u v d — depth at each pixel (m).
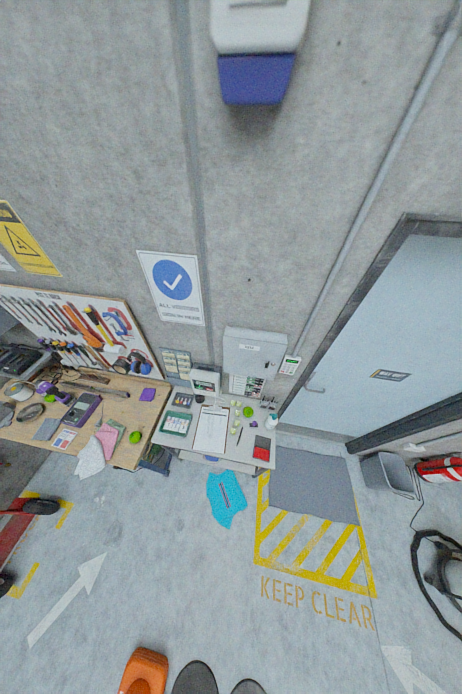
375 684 1.107
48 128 0.444
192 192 0.492
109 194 0.527
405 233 0.464
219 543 1.491
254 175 0.439
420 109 0.331
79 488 1.715
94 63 0.359
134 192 0.511
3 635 1.197
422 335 0.794
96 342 1.033
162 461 1.754
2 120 0.449
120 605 1.282
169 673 1.120
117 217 0.571
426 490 1.748
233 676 1.117
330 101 0.342
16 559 1.416
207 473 1.811
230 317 0.799
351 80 0.322
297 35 0.268
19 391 1.287
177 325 0.905
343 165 0.400
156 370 1.247
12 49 0.365
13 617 1.243
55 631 1.210
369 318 0.779
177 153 0.435
